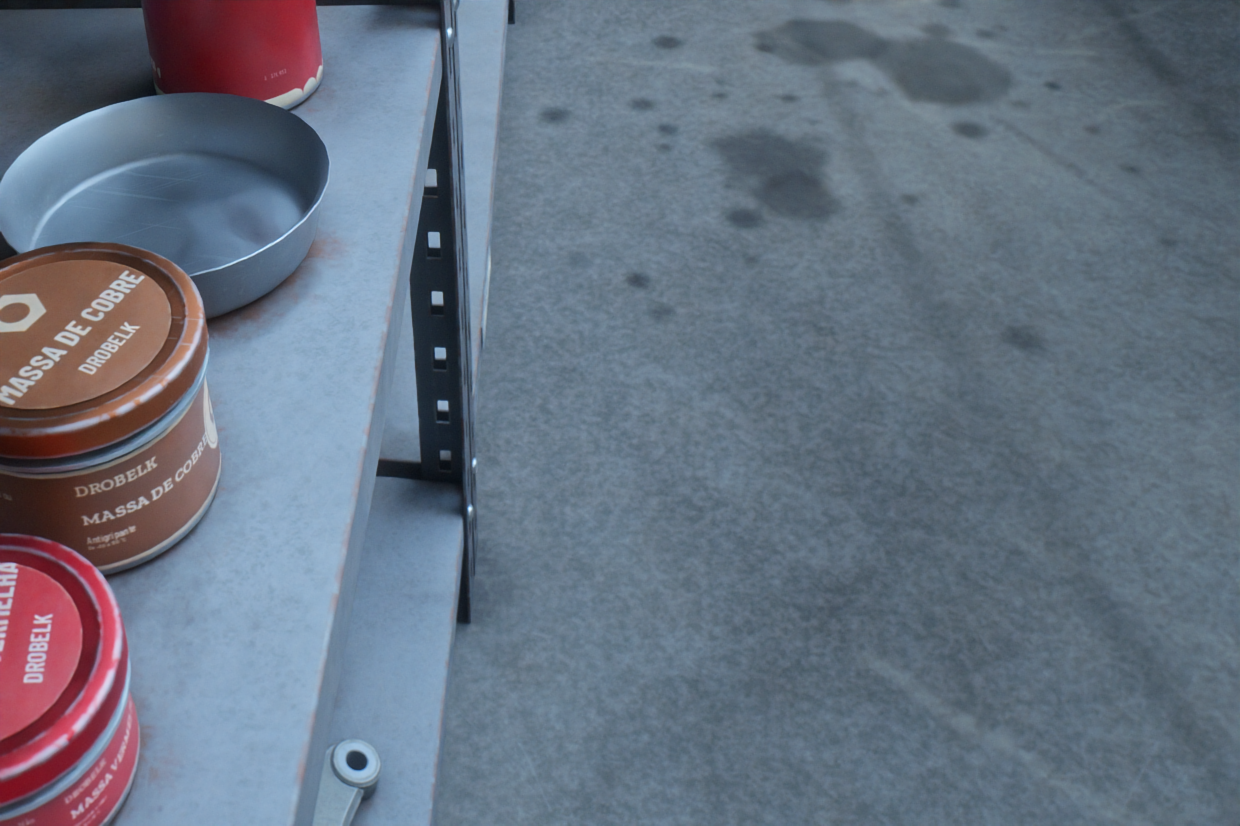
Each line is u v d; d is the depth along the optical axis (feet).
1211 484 3.076
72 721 1.023
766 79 5.188
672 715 2.810
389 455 3.167
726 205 4.483
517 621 3.108
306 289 1.759
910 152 4.585
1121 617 2.802
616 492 3.423
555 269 4.318
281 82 2.160
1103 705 2.623
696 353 3.850
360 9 2.510
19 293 1.459
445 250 2.755
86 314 1.407
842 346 3.770
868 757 2.632
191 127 2.074
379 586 2.815
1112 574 2.908
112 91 2.354
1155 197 4.122
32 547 1.198
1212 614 2.757
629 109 5.144
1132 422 3.306
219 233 1.891
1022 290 3.845
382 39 2.384
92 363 1.332
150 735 1.182
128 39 2.538
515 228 4.557
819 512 3.244
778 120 4.909
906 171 4.488
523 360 3.947
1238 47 4.838
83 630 1.108
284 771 1.129
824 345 3.787
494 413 3.763
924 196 4.344
